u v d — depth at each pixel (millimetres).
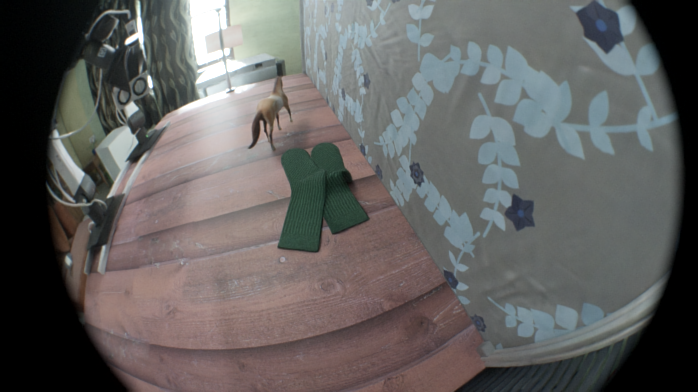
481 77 139
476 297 201
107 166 758
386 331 211
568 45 57
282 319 211
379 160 395
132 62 199
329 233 322
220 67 1226
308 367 165
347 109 499
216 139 525
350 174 422
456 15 130
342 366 171
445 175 225
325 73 624
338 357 181
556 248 100
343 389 146
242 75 1088
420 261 290
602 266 56
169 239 262
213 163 439
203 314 185
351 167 444
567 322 74
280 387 135
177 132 581
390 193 385
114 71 125
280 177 412
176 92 1513
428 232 288
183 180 386
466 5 115
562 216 95
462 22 129
